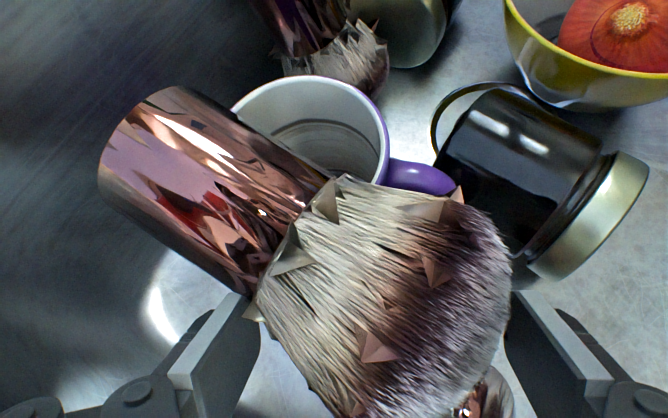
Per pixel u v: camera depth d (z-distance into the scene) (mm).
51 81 154
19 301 164
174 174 95
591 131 245
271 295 95
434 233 88
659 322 196
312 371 92
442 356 80
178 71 205
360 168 232
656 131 238
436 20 230
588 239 156
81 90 166
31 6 138
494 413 146
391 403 81
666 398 59
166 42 191
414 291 81
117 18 165
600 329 199
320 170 108
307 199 97
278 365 214
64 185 178
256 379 211
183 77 209
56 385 144
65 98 162
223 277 101
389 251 86
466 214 98
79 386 152
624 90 185
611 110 218
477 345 84
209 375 79
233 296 104
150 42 183
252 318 97
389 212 93
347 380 84
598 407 65
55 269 185
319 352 88
